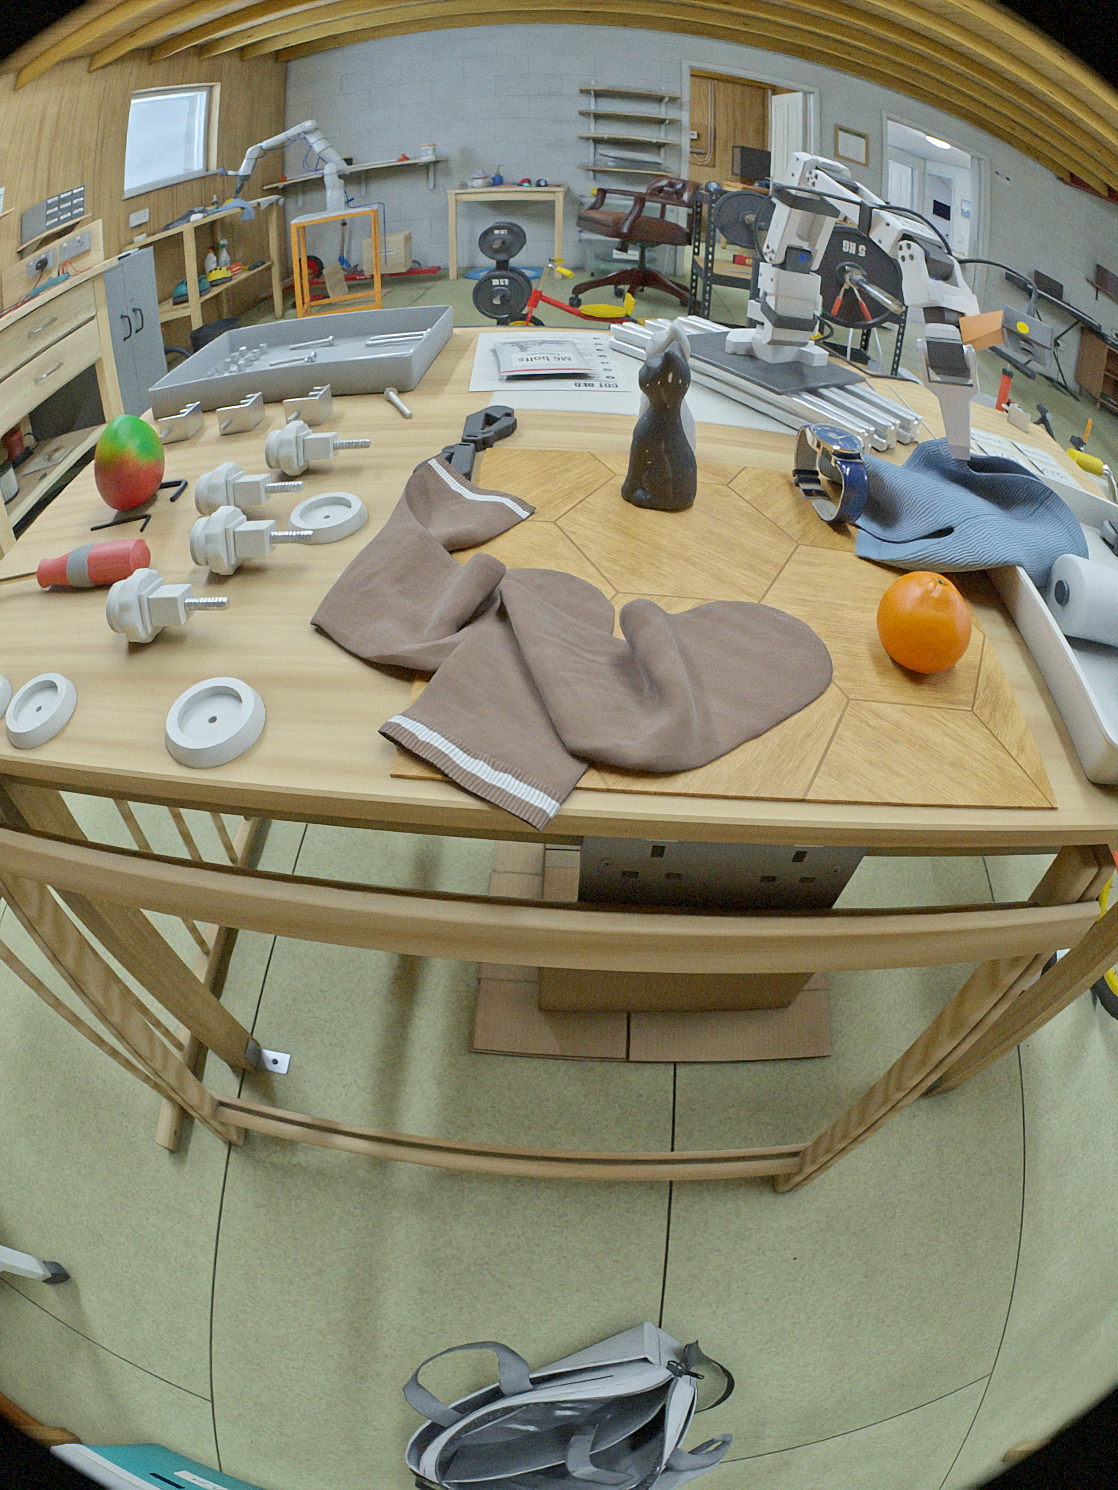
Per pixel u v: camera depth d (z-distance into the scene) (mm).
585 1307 684
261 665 369
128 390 2221
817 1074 909
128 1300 580
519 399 607
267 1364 562
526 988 1007
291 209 3873
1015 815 306
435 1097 899
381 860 1158
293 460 493
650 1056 934
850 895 1112
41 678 352
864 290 930
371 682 361
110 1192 718
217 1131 786
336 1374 573
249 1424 451
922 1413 406
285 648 378
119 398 2023
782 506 482
